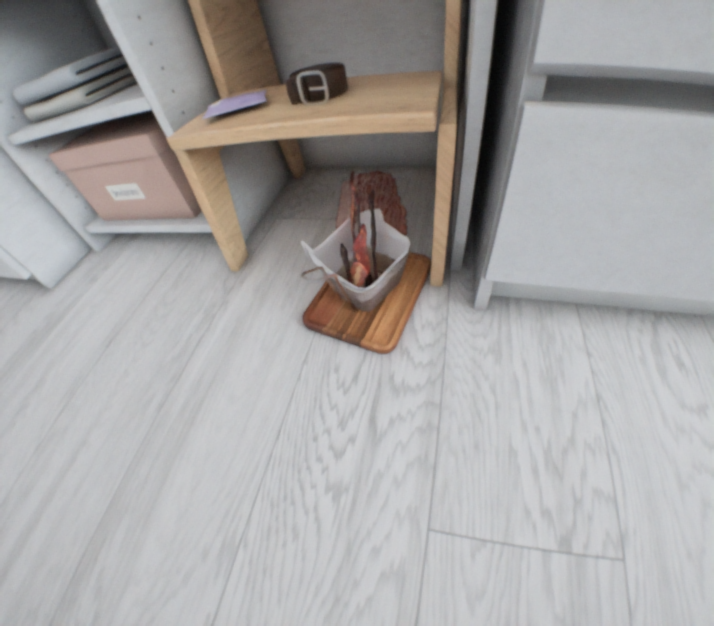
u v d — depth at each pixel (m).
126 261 0.652
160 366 0.451
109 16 0.300
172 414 0.396
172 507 0.320
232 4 0.442
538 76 0.211
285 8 0.527
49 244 0.620
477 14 0.242
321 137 0.731
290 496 0.317
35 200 0.579
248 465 0.343
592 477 0.286
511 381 0.366
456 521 0.283
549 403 0.342
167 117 0.402
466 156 0.350
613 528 0.254
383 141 0.707
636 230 0.266
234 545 0.291
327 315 0.463
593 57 0.178
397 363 0.404
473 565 0.257
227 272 0.571
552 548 0.254
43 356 0.500
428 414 0.356
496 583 0.245
